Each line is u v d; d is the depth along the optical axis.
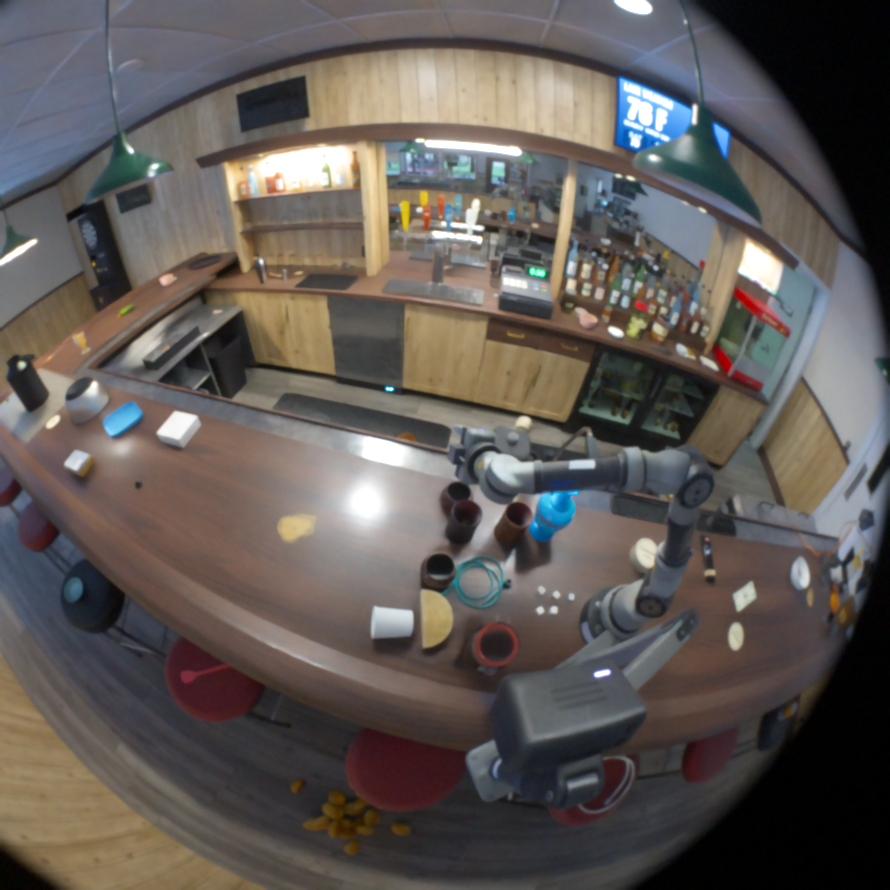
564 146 1.313
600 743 0.090
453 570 0.741
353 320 2.525
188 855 0.484
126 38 0.596
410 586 0.745
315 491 0.972
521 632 0.619
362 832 0.686
